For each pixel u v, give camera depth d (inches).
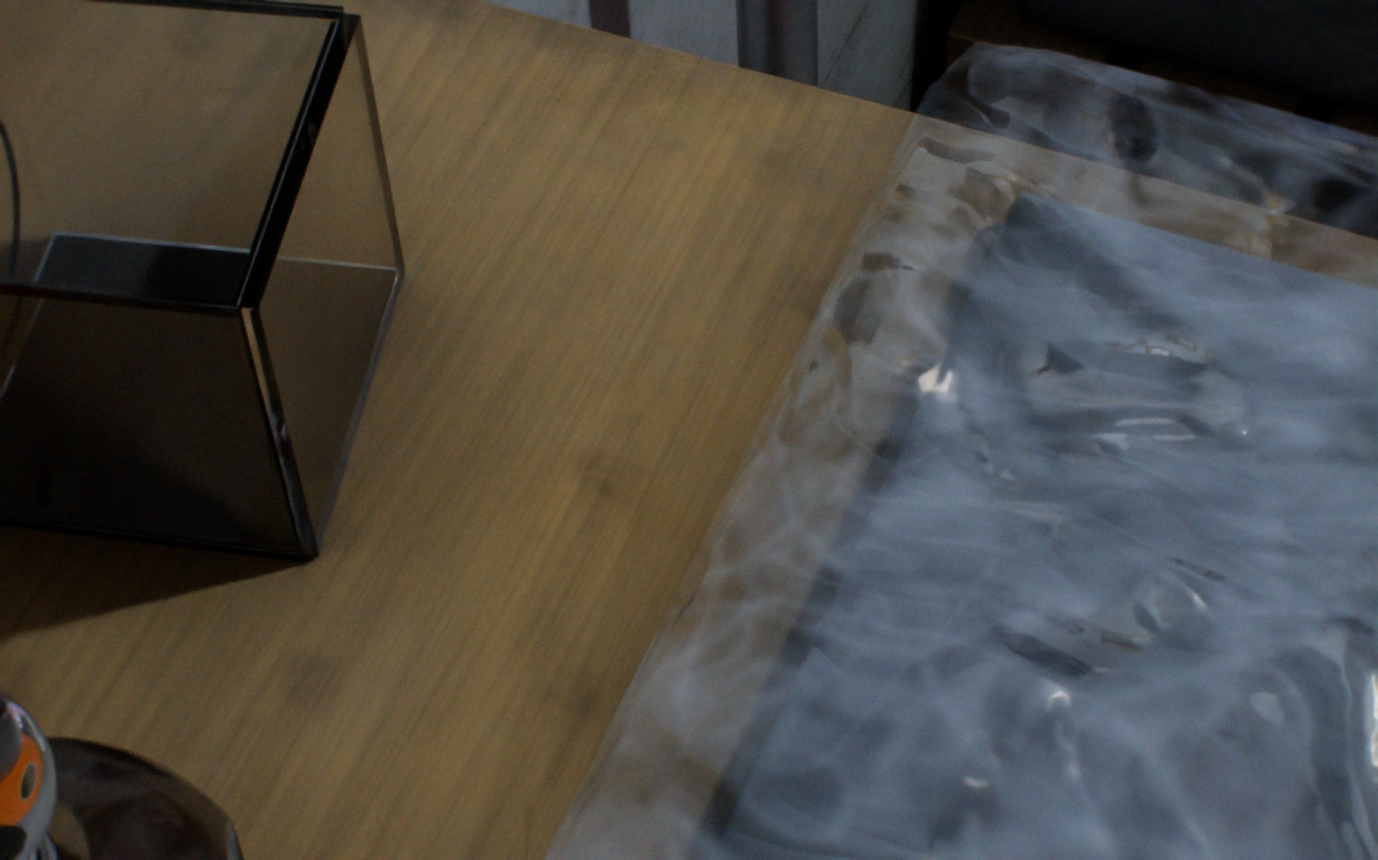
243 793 19.97
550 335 22.49
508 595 20.94
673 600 20.86
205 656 20.71
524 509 21.43
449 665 20.58
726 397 22.02
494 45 24.58
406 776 20.01
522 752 20.09
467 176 23.61
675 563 21.06
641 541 21.20
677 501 21.42
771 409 21.93
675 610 20.80
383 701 20.41
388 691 20.46
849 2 59.27
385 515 21.45
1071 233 22.40
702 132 23.81
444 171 23.66
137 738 20.29
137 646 20.79
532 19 24.76
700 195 23.36
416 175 23.64
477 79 24.32
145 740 20.28
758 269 22.83
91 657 20.75
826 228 23.08
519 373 22.26
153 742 20.26
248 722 20.34
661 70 24.30
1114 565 20.37
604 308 22.64
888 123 23.79
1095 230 22.41
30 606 21.05
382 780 19.99
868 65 62.41
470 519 21.39
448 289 22.84
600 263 22.94
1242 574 20.27
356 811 19.84
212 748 20.21
